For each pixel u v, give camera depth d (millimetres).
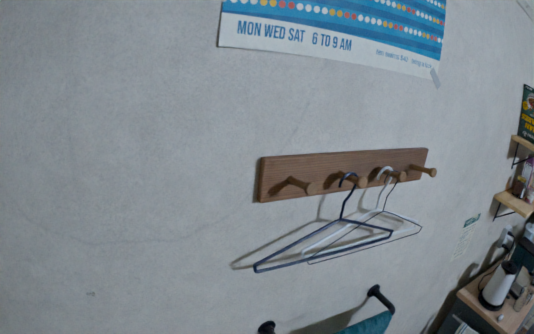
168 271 617
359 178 615
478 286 1378
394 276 1034
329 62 577
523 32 909
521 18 869
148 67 446
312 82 580
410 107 723
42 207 451
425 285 1210
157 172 524
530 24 932
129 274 580
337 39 560
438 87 738
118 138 471
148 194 532
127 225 538
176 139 515
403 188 840
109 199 504
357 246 762
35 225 455
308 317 903
